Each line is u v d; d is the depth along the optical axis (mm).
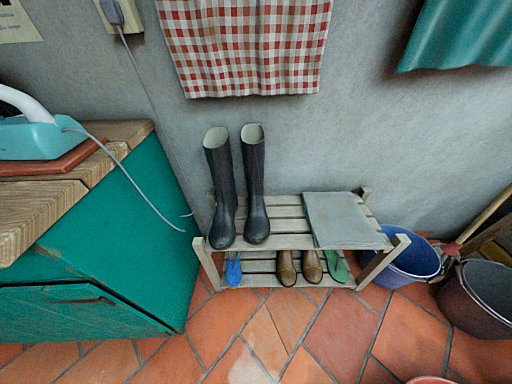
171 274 766
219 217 711
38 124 379
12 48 523
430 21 429
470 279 915
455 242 928
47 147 385
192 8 419
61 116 421
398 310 916
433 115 654
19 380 795
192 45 466
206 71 499
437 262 847
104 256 448
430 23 432
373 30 498
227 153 605
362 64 547
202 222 1083
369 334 851
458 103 628
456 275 800
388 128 683
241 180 854
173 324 782
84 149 450
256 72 507
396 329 863
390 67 554
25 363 835
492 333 756
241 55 477
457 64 488
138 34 501
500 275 841
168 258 742
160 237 686
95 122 628
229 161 634
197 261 1074
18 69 558
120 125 602
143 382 770
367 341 834
